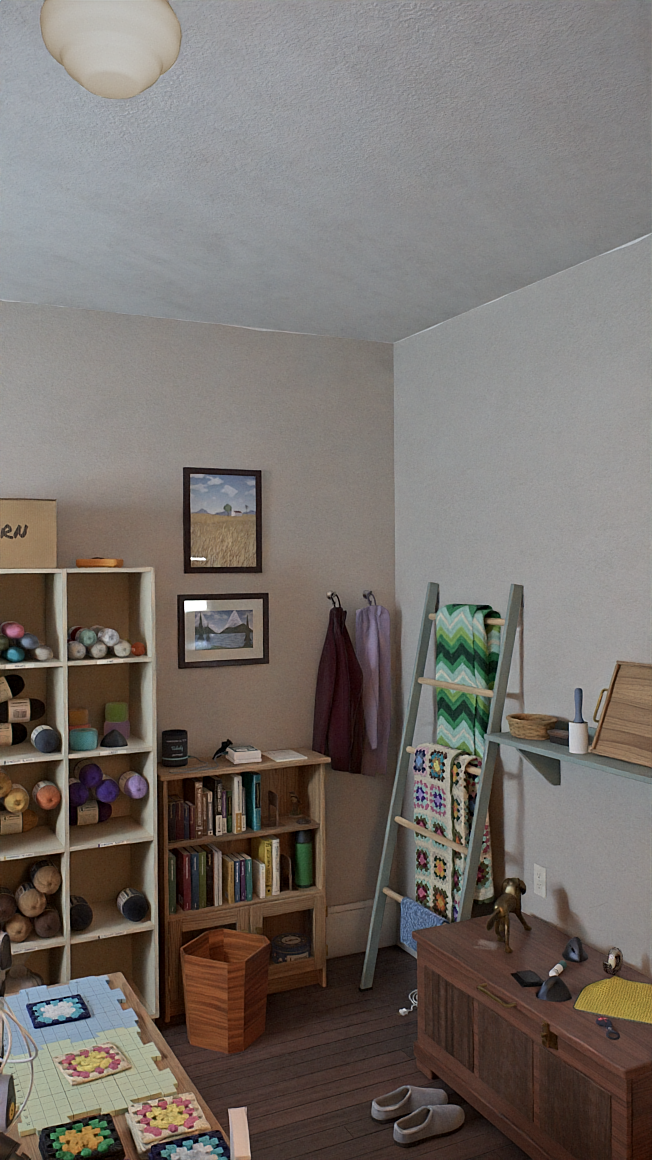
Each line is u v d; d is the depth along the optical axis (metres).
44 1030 2.166
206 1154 1.658
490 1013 3.029
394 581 4.576
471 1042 3.126
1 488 3.778
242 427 4.228
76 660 3.559
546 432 3.557
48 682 3.792
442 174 2.603
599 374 3.299
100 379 3.949
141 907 3.673
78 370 3.909
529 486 3.651
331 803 4.431
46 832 3.727
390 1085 3.330
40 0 1.791
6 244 3.136
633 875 3.180
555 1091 2.747
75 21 1.566
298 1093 3.284
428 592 4.204
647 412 3.100
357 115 2.259
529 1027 2.859
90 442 3.932
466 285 3.638
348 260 3.329
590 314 3.336
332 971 4.270
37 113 2.236
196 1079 3.379
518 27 1.894
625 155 2.492
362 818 4.504
